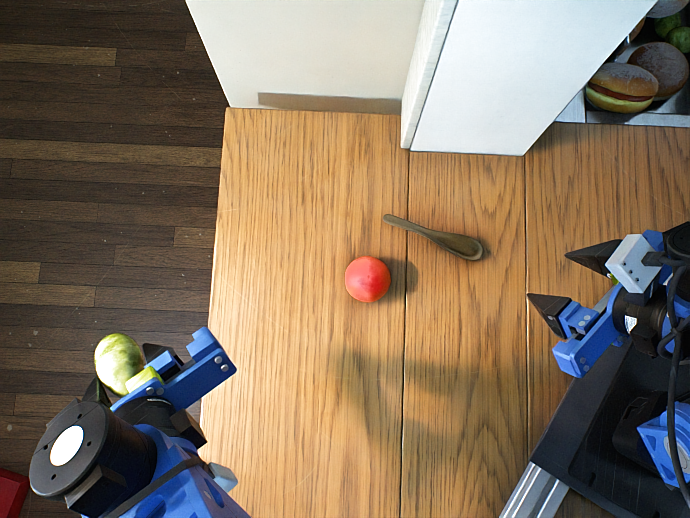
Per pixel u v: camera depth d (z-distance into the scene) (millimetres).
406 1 620
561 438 702
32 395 1628
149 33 1815
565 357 556
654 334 520
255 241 788
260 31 688
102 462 337
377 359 762
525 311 774
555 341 767
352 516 729
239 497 733
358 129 816
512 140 764
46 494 333
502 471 740
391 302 775
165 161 1745
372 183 803
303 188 801
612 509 689
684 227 489
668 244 477
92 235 1706
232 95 857
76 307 1670
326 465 740
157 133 1760
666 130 818
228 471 503
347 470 739
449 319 772
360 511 731
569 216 796
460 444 745
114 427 350
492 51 554
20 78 1787
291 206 796
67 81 1787
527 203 799
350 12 644
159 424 435
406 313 773
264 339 766
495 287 779
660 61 958
